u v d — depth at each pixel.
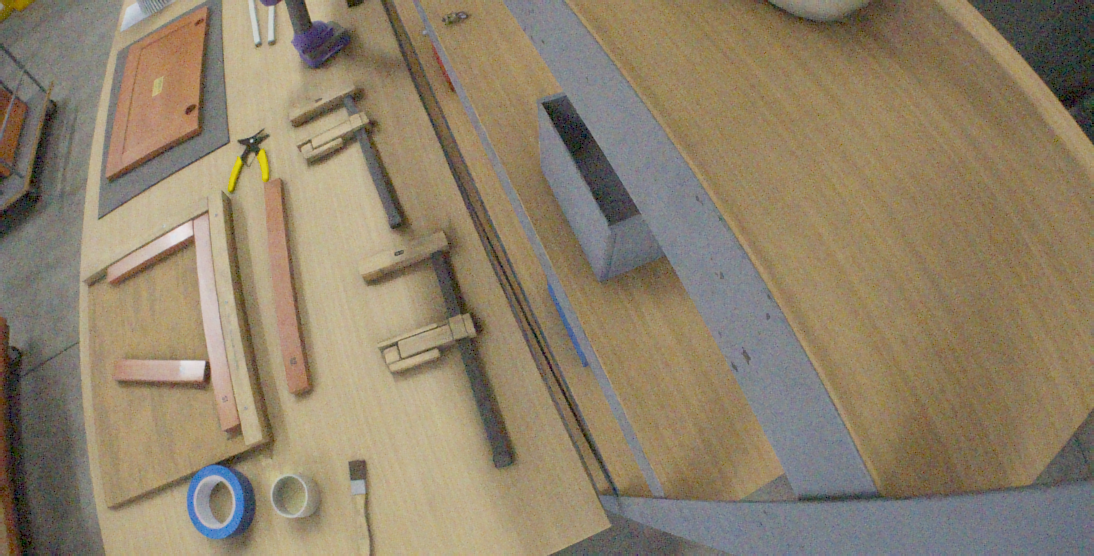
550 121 0.410
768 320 0.144
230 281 0.796
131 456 0.695
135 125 0.982
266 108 1.000
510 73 0.565
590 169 0.476
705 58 0.172
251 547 0.668
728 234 0.148
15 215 1.982
